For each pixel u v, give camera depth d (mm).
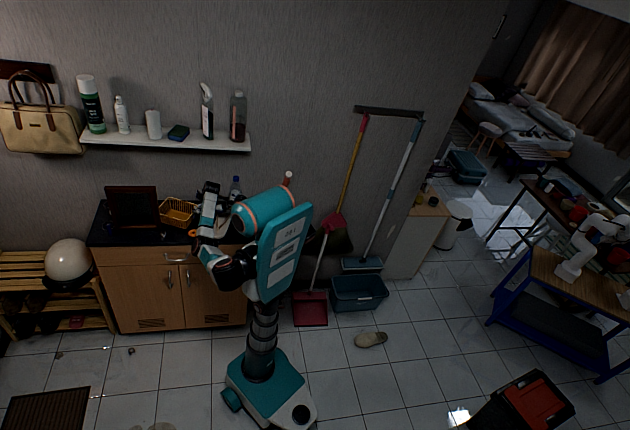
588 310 3184
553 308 2773
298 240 1362
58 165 1703
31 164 1674
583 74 4838
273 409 1892
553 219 3352
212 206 1675
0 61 1352
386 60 1656
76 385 2005
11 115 1414
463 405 2328
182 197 1974
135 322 2147
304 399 1963
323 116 1794
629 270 2500
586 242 2324
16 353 2071
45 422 1849
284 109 1727
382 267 2624
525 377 2055
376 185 2194
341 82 1688
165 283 1952
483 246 3583
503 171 4861
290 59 1569
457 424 2231
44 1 1265
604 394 2580
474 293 3084
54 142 1503
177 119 1659
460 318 2854
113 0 1301
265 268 1305
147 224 1748
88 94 1411
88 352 2148
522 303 2752
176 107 1619
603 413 2468
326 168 2027
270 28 1467
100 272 1797
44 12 1287
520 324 2726
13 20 1285
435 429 2184
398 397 2289
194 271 1929
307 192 2125
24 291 2000
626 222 2119
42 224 1919
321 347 2449
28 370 2017
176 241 1740
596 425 2394
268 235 1164
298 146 1889
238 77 1579
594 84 4664
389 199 2203
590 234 2675
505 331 2840
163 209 1813
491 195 4339
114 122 1612
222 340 2357
